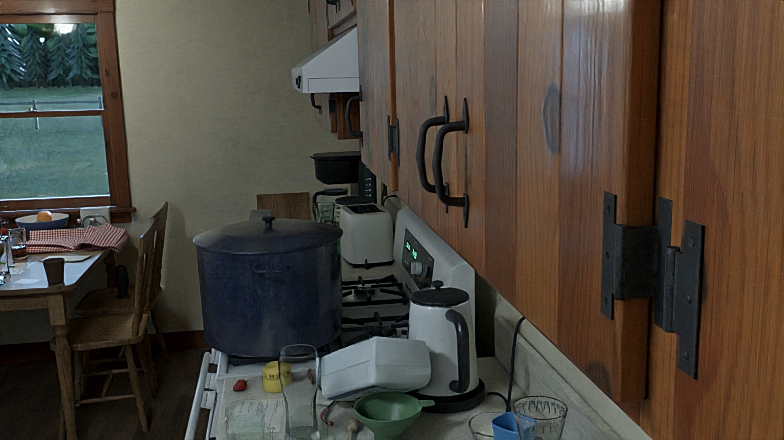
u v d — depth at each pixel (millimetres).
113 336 3407
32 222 3955
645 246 417
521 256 596
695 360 350
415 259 2150
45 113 4204
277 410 1542
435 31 859
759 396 307
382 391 1445
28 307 3172
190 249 4411
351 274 2561
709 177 333
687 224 349
